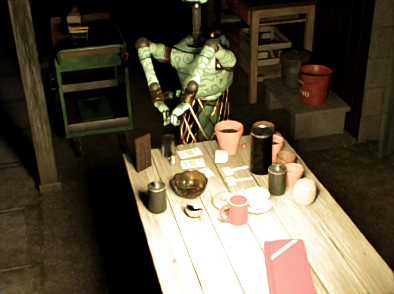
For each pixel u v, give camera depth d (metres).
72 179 4.124
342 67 4.572
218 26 6.226
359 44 4.264
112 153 4.433
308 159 4.288
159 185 2.370
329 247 2.193
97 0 6.198
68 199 3.909
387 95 4.036
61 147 4.534
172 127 4.782
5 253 3.435
